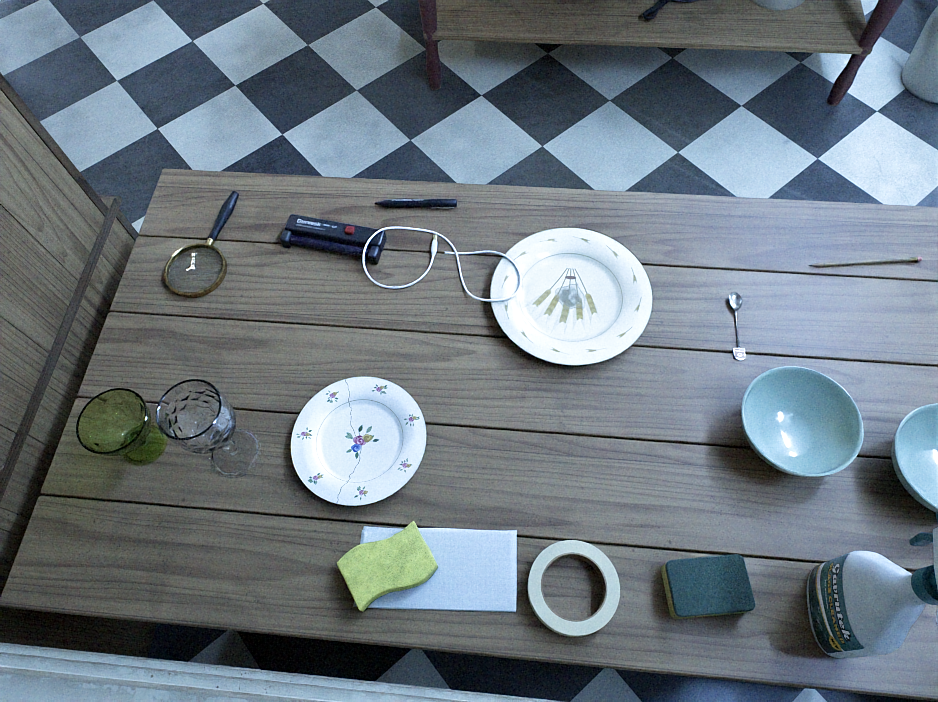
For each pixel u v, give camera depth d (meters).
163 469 0.926
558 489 0.895
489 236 1.081
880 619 0.680
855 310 0.999
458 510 0.887
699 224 1.078
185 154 2.227
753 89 2.268
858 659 0.792
